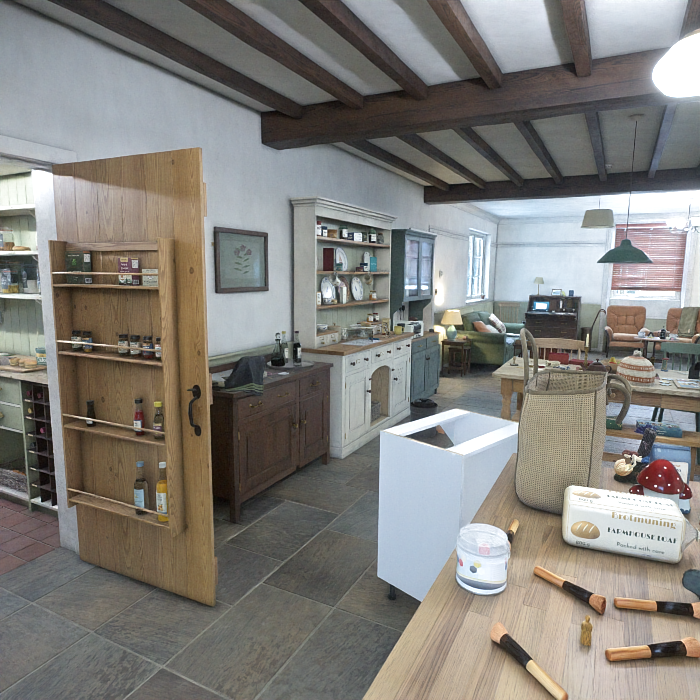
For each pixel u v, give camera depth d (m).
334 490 3.674
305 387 3.774
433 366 6.384
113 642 2.156
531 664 0.805
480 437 2.280
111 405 2.489
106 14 2.268
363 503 3.472
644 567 1.110
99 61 2.639
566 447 1.296
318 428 3.997
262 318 4.015
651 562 1.129
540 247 10.744
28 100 2.346
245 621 2.290
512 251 11.009
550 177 6.235
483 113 3.099
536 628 0.915
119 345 2.326
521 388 4.039
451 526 2.120
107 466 2.558
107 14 2.272
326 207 4.251
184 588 2.436
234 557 2.801
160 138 3.017
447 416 2.610
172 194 2.165
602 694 0.772
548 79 2.918
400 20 2.398
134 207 2.264
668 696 0.770
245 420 3.182
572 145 4.681
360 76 3.088
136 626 2.250
